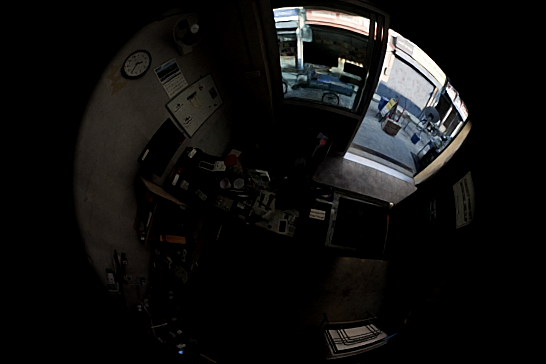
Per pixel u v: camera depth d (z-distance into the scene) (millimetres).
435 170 767
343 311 799
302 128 269
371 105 2813
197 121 1117
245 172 1881
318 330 622
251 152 2241
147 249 644
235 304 1061
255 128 1906
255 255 1436
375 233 599
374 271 1013
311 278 1196
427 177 1015
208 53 720
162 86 515
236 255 1451
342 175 1809
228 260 1420
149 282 497
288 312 960
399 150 1875
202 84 929
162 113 665
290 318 896
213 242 1239
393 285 725
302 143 277
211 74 954
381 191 1565
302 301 1035
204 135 1317
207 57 751
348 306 828
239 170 931
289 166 241
